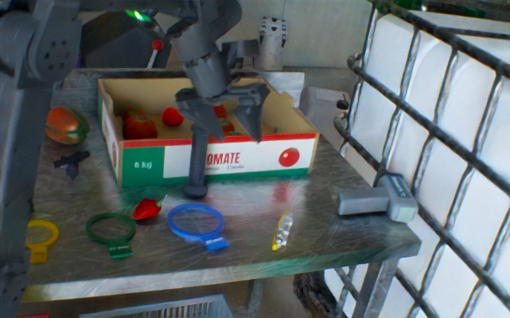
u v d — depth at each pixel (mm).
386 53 1545
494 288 1124
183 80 1258
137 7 609
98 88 1180
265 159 1084
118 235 870
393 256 970
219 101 806
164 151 990
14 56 500
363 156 1616
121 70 1238
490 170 1139
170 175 1020
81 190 965
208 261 848
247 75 1353
